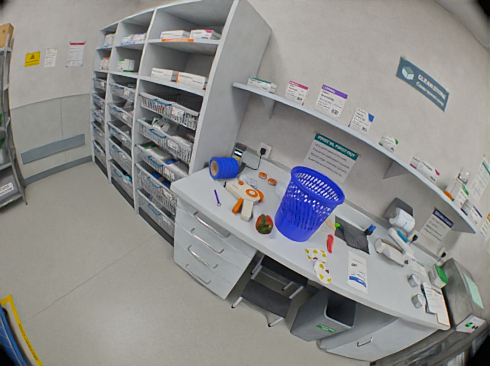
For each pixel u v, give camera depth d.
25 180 1.035
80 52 1.113
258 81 0.839
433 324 0.288
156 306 0.944
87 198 1.469
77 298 0.677
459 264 0.502
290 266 0.624
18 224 0.704
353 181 0.966
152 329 0.784
